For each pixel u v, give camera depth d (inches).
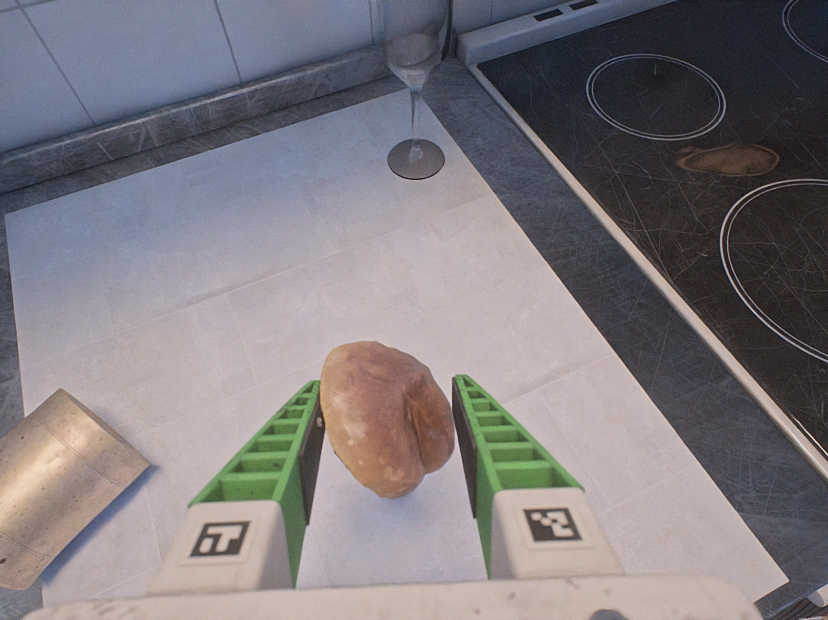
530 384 16.49
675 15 26.21
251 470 5.31
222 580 3.75
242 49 21.31
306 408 6.36
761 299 17.76
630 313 17.78
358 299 18.24
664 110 22.68
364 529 14.43
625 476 14.99
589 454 15.33
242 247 19.52
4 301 18.59
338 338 17.48
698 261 18.61
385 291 18.39
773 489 14.78
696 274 18.33
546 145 21.95
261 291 18.50
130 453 13.55
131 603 3.28
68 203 20.83
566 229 19.68
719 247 18.90
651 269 18.67
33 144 20.76
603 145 21.68
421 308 18.00
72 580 13.96
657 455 15.28
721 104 22.78
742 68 23.99
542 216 20.03
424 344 17.29
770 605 13.36
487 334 17.43
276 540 4.32
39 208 20.73
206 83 21.76
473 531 14.34
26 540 12.32
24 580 12.62
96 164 21.88
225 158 21.94
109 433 13.28
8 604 13.76
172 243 19.69
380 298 18.24
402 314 17.89
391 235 19.66
